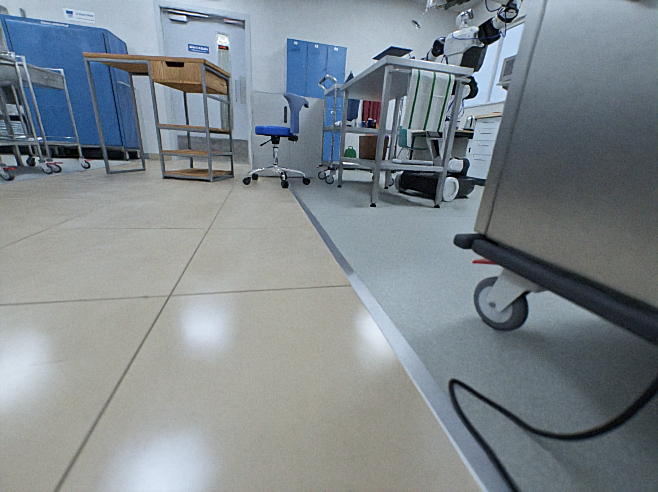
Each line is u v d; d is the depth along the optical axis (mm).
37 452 345
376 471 349
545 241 469
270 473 340
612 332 672
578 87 416
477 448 383
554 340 628
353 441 383
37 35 3281
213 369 487
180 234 1147
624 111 364
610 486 350
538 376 520
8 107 3634
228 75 2668
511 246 533
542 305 776
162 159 2539
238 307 673
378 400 448
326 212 1697
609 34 378
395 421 415
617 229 374
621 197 369
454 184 2365
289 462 353
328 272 891
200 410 412
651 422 441
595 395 486
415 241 1258
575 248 424
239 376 476
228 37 4268
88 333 554
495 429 413
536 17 479
